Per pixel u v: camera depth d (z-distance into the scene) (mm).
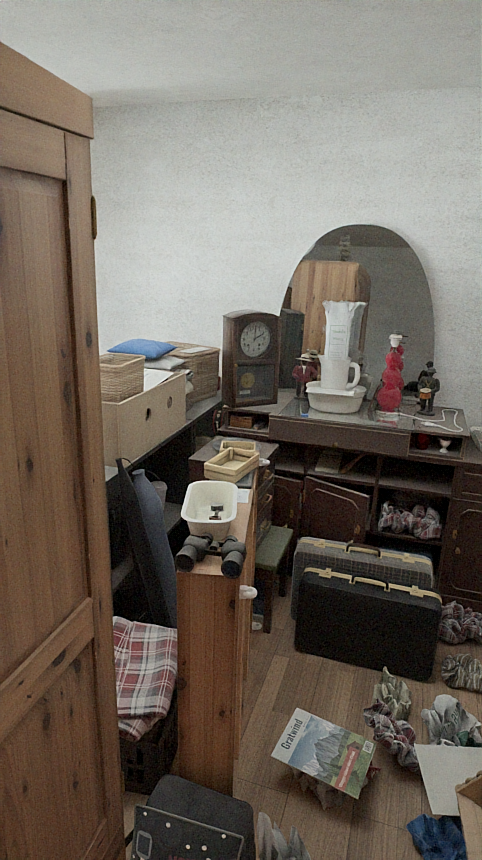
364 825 1618
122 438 1885
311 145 2716
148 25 1883
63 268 862
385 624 2154
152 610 1944
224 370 2709
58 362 871
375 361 2849
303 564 2419
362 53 2084
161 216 3056
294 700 2077
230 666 1402
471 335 2730
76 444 958
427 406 2834
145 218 3089
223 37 1972
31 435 828
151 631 1859
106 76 2460
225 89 2612
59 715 994
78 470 974
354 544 2381
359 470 2765
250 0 1672
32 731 918
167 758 1724
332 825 1616
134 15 1803
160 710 1573
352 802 1687
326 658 2301
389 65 2205
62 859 1062
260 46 2049
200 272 3077
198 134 2870
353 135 2645
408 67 2219
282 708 2038
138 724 1569
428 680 2194
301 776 1732
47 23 1883
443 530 2645
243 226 2931
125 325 3315
